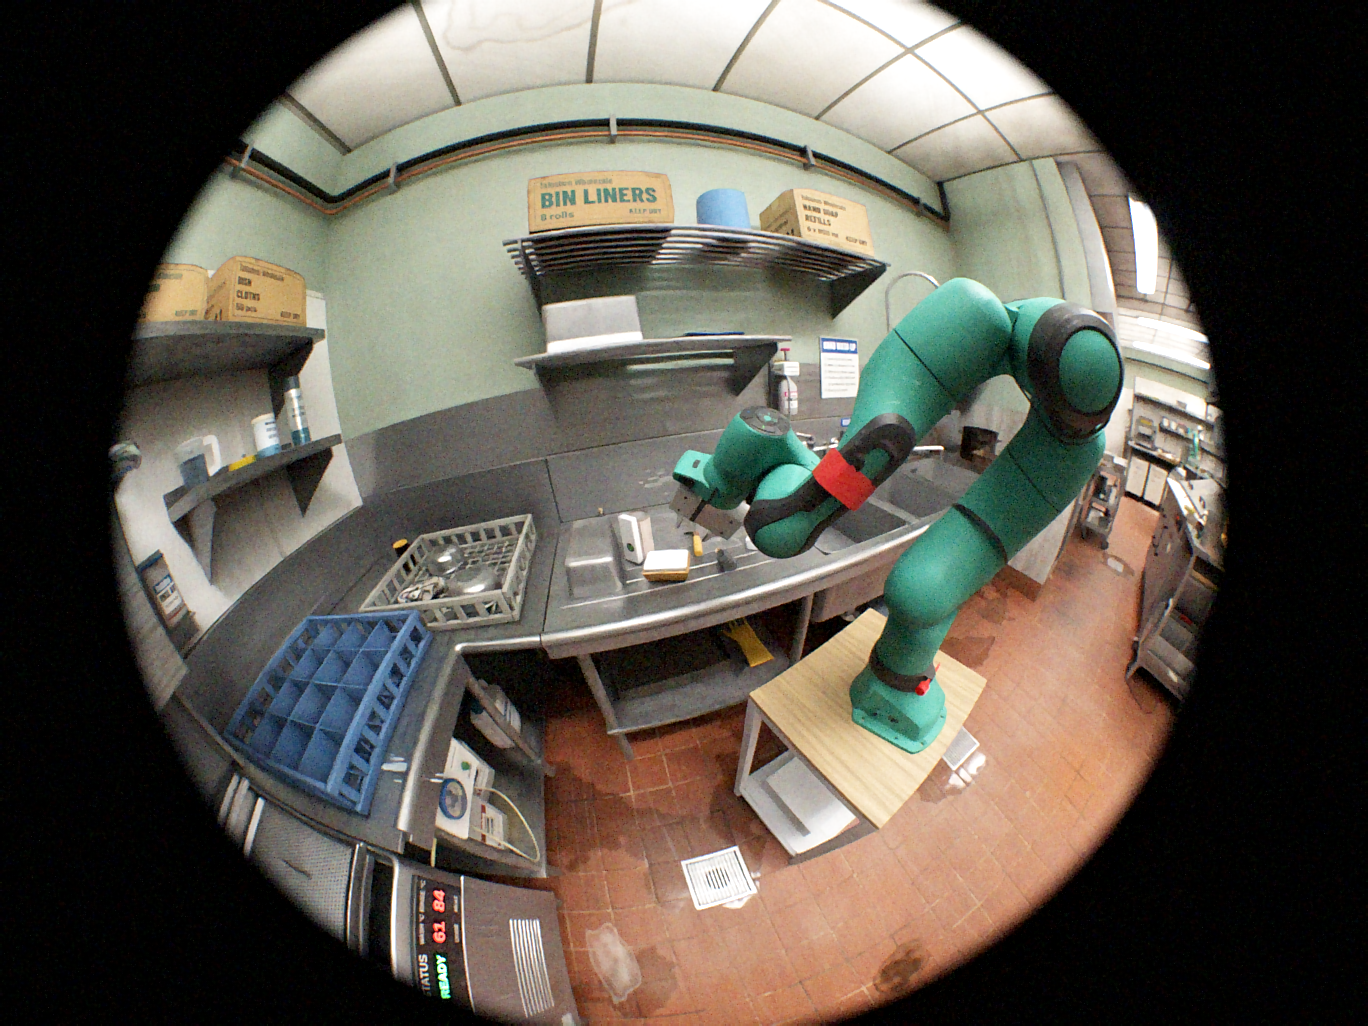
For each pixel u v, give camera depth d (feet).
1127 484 4.789
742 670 3.572
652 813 2.566
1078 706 1.381
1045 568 3.561
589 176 1.930
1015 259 2.691
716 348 3.617
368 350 2.731
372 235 2.125
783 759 2.721
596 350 2.562
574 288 3.238
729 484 1.542
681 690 3.398
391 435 3.203
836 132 2.780
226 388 0.909
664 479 4.230
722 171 2.961
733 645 3.997
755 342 3.032
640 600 2.498
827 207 2.473
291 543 1.873
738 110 2.498
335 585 2.413
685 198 3.057
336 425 2.820
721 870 1.903
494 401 3.468
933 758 0.995
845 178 3.206
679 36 1.099
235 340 0.691
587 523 3.248
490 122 1.908
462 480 3.569
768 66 1.559
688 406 4.082
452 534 3.434
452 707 1.565
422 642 1.905
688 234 2.479
